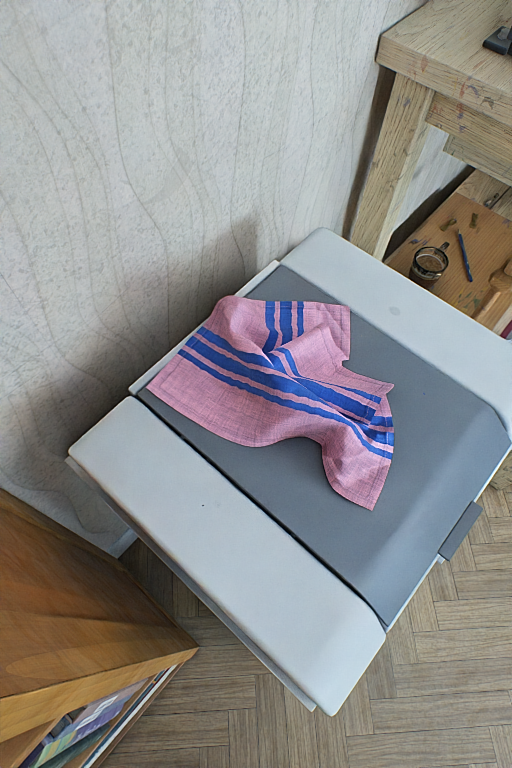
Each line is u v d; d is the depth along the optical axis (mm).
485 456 516
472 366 546
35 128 366
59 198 421
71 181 420
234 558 447
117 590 742
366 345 555
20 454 610
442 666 1055
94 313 552
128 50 386
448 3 690
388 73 742
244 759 975
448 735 998
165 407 515
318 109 653
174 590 1119
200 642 1071
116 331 607
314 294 588
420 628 1089
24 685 214
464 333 566
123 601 700
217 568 443
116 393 701
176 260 613
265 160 630
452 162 1345
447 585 1131
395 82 704
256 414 488
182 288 665
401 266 1234
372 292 593
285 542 455
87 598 506
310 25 536
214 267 696
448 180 1434
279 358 498
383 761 977
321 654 412
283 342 540
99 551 946
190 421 508
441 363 547
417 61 643
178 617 1093
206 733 995
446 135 1154
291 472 484
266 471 484
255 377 488
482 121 676
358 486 473
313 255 619
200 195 570
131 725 950
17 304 457
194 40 429
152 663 523
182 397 520
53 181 406
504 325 1209
